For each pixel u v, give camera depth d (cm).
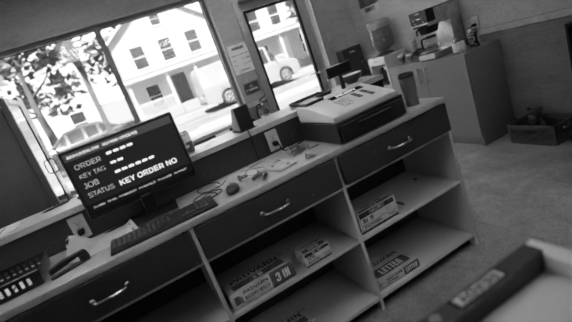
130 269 147.7
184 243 155.1
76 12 388.4
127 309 193.4
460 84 350.7
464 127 367.2
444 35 378.7
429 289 205.5
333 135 186.1
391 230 256.2
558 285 61.8
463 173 319.7
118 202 174.1
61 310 139.5
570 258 61.5
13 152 313.1
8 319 142.1
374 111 187.1
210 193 184.3
